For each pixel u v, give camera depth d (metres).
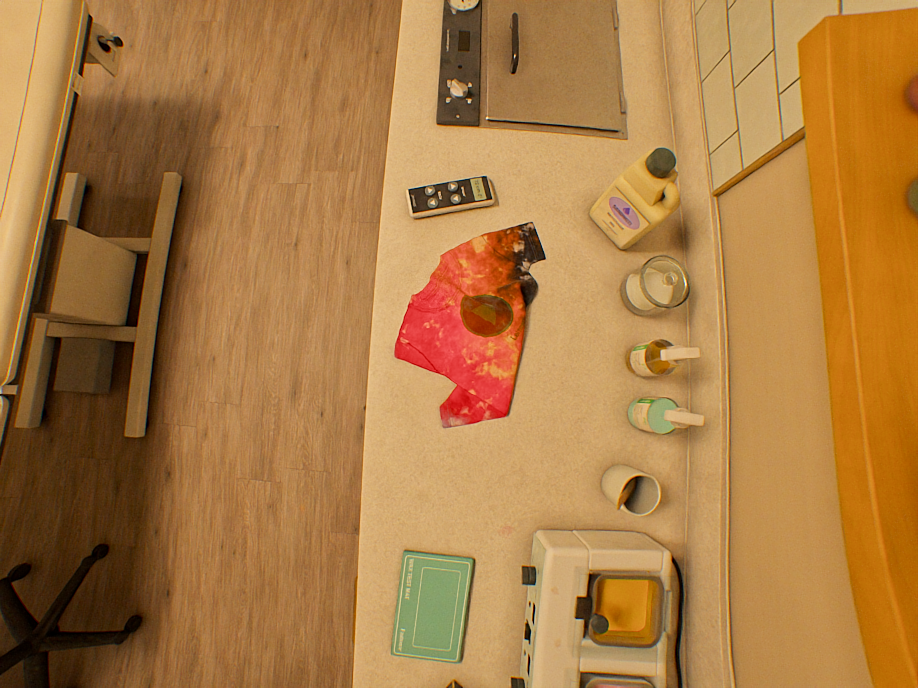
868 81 0.315
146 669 1.430
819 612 0.447
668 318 0.732
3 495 1.525
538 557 0.622
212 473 1.532
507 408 0.703
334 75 1.768
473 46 0.799
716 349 0.642
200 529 1.501
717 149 0.656
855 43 0.320
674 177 0.565
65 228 1.269
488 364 0.710
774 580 0.503
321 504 1.514
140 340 1.536
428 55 0.814
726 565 0.585
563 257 0.750
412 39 0.821
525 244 0.751
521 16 0.808
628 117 0.790
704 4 0.694
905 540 0.265
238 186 1.697
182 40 1.813
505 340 0.712
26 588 1.476
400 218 0.763
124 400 1.574
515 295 0.706
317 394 1.572
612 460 0.698
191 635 1.445
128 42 1.815
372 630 0.662
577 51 0.795
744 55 0.591
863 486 0.275
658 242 0.752
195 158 1.720
